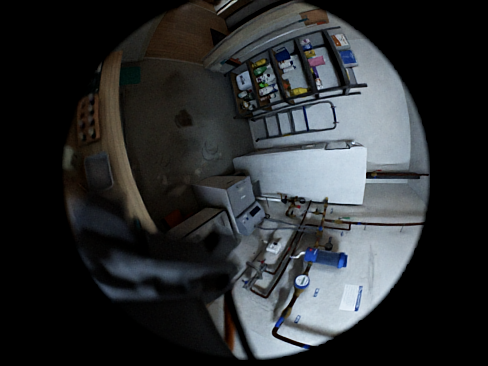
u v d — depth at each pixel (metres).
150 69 0.804
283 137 1.835
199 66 1.265
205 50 1.283
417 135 0.492
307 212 1.108
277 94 1.544
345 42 0.572
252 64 1.342
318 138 1.518
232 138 1.806
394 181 0.954
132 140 0.822
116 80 0.186
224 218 0.956
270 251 0.784
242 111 1.778
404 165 0.803
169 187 1.124
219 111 1.598
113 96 0.196
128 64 0.595
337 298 0.330
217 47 1.066
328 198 1.116
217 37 1.395
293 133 1.716
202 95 1.367
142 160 0.911
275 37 0.849
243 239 0.998
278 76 1.190
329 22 0.470
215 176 1.435
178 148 1.192
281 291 0.486
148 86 0.845
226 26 1.510
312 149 1.075
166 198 1.095
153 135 0.976
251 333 0.290
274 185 1.484
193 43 1.106
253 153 1.740
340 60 0.711
